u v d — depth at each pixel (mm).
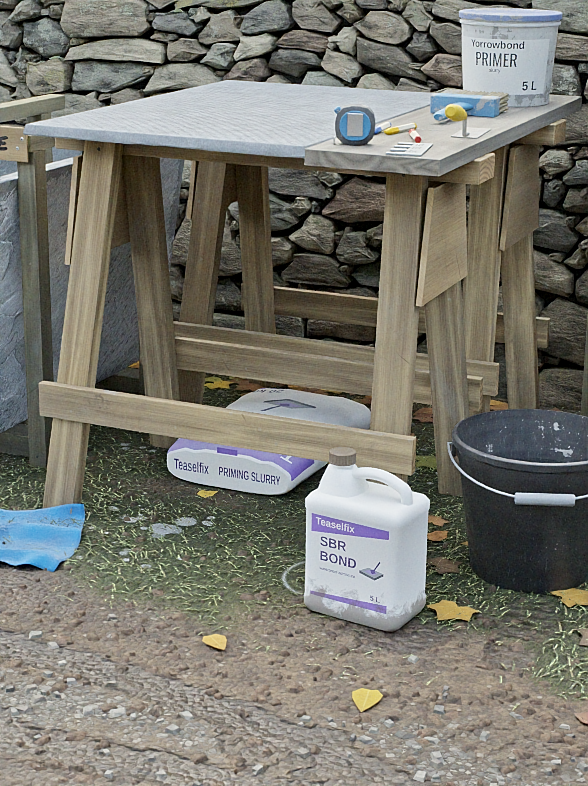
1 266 3319
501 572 2866
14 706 2443
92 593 2840
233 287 4240
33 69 4324
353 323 3884
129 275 3883
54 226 3478
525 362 3706
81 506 3170
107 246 3123
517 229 3397
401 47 3930
